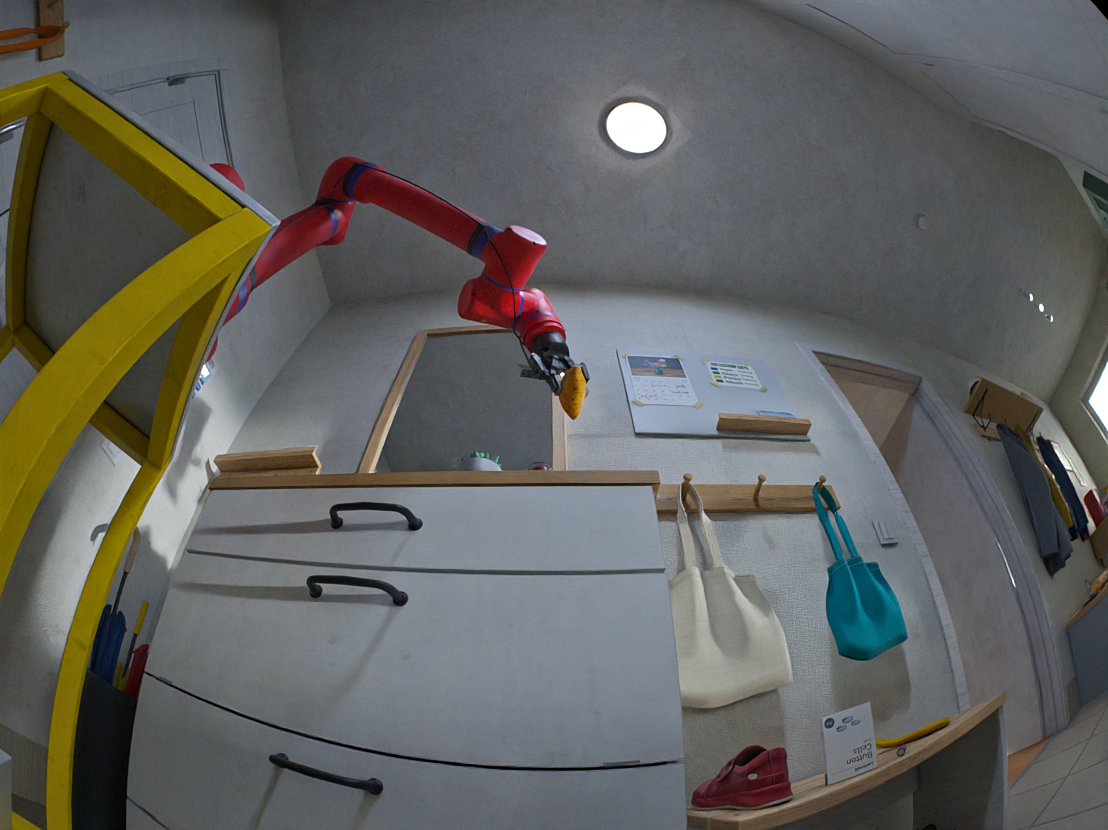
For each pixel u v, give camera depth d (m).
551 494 0.599
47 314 0.205
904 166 0.932
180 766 0.319
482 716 0.410
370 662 0.449
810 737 0.630
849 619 0.710
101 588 0.295
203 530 0.577
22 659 0.275
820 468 1.094
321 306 1.859
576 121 1.235
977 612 1.023
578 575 0.517
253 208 0.222
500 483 0.613
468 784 0.360
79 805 0.218
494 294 0.840
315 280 1.750
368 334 1.682
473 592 0.507
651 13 0.711
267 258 0.621
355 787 0.322
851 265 1.553
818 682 0.705
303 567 0.532
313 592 0.497
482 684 0.434
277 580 0.518
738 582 0.830
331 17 0.626
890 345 1.689
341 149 1.267
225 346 1.179
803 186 1.285
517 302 0.889
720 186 1.404
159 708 0.368
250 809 0.307
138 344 0.145
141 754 0.309
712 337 1.565
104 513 0.667
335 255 1.728
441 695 0.425
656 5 0.665
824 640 0.765
